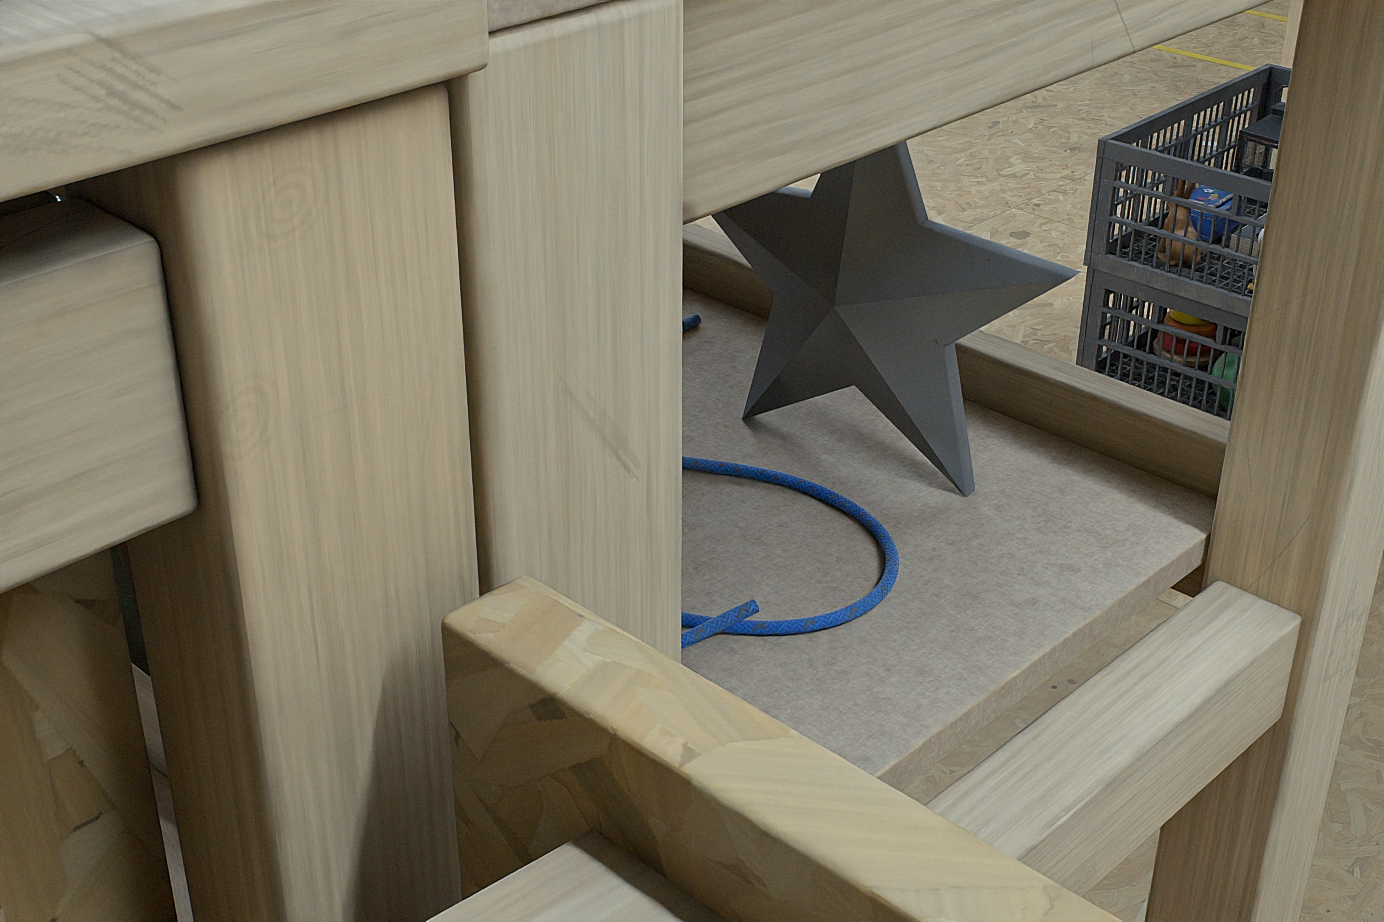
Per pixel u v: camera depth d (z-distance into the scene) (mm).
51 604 269
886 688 540
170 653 275
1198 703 558
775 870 227
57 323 221
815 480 650
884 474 654
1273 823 642
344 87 228
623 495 305
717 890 238
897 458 665
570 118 265
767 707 531
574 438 290
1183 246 2955
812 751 238
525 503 287
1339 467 572
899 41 327
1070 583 591
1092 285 3099
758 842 228
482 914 237
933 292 602
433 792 295
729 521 625
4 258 221
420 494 269
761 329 763
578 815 257
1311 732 631
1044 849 507
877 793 230
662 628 326
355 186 240
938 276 602
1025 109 4873
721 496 640
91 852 291
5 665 267
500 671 258
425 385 262
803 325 640
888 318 617
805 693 538
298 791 272
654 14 270
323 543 258
